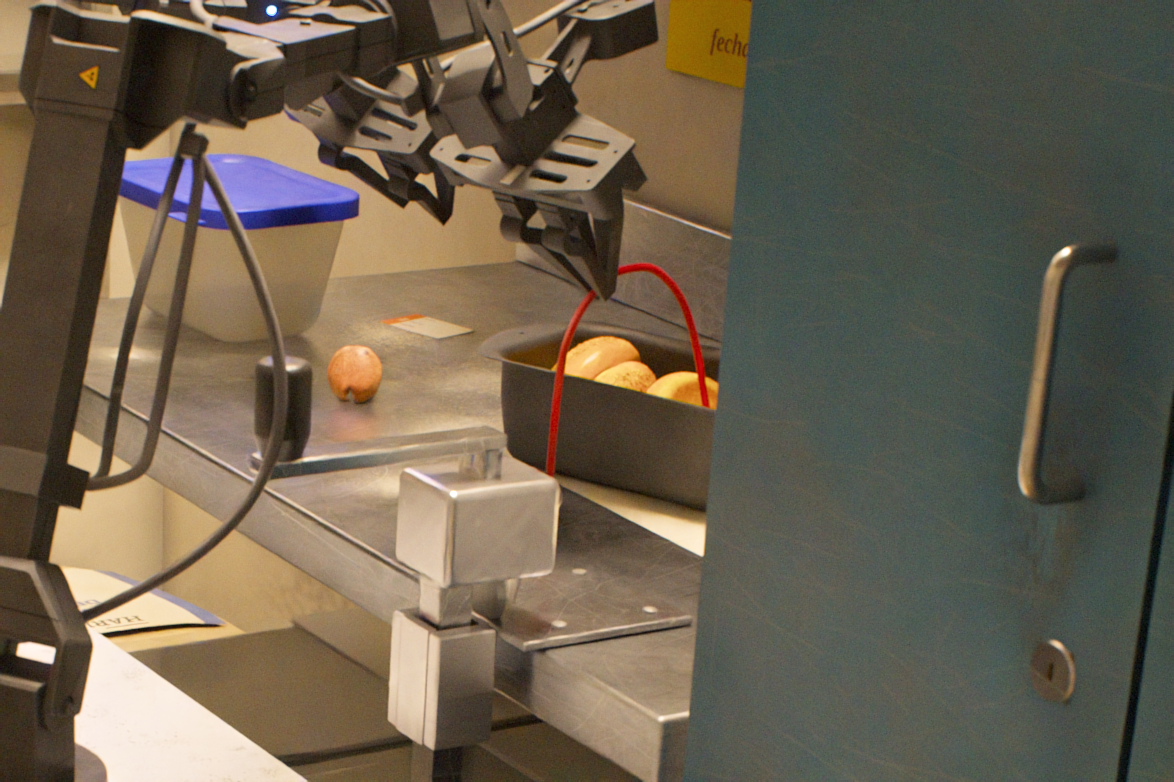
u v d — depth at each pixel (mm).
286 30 1580
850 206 1367
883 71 1333
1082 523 1270
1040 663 1304
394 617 1679
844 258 1376
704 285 2286
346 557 1819
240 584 3064
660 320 2338
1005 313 1290
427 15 1627
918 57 1312
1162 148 1198
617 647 1658
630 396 1876
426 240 2653
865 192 1356
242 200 2189
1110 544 1258
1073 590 1281
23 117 2957
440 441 1617
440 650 1645
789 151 1398
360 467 1594
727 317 1458
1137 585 1248
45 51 1428
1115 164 1221
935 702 1370
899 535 1373
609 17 1771
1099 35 1217
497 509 1627
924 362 1340
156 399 1434
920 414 1348
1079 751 1294
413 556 1651
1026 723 1320
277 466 1568
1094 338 1247
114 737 1743
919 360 1343
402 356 2205
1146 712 1255
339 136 2060
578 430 1909
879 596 1393
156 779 1689
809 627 1441
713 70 2255
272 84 1476
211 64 1427
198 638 2781
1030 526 1298
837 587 1418
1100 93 1222
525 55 2475
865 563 1398
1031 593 1304
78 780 1471
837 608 1421
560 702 1640
